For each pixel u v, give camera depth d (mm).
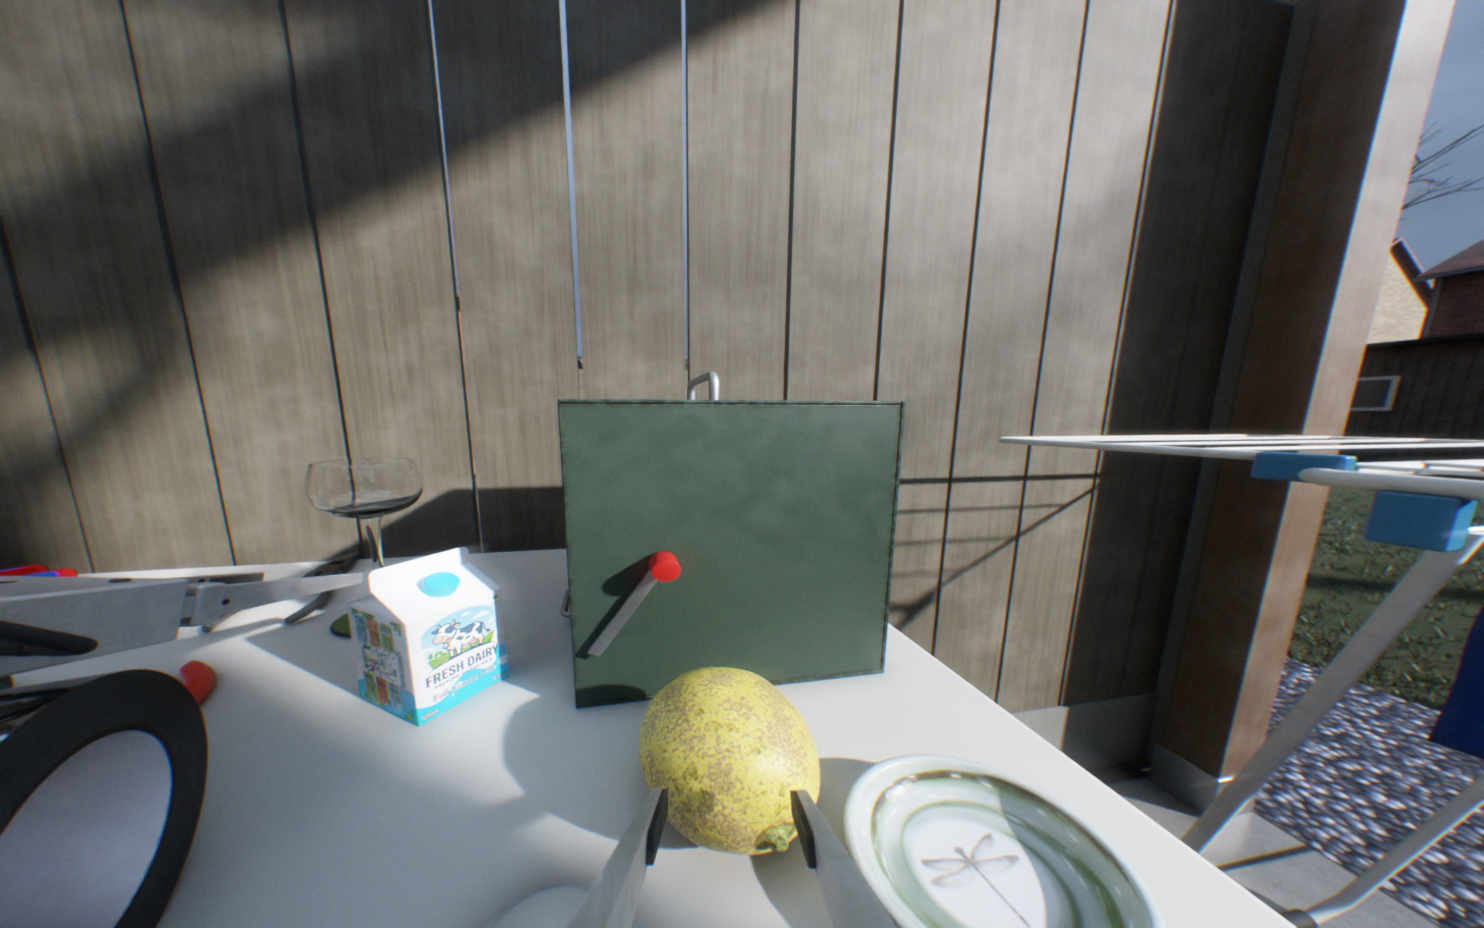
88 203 501
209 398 554
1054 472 810
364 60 524
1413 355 5996
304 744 247
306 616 405
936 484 769
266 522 590
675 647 281
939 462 762
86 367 527
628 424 251
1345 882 722
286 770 229
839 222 659
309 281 552
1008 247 715
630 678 279
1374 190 648
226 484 574
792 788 170
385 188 549
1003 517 807
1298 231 702
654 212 610
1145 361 803
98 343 525
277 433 575
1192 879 175
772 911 163
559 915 162
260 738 251
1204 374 833
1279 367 727
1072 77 685
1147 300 781
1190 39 709
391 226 558
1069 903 159
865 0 612
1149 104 716
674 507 265
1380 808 866
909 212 675
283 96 516
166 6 484
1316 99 679
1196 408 844
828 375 698
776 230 644
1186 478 870
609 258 610
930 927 151
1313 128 683
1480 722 347
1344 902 654
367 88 529
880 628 307
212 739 251
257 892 170
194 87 500
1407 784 922
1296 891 708
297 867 179
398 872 177
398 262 566
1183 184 753
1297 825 830
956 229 694
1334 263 668
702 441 261
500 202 575
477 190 568
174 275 530
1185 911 163
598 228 601
